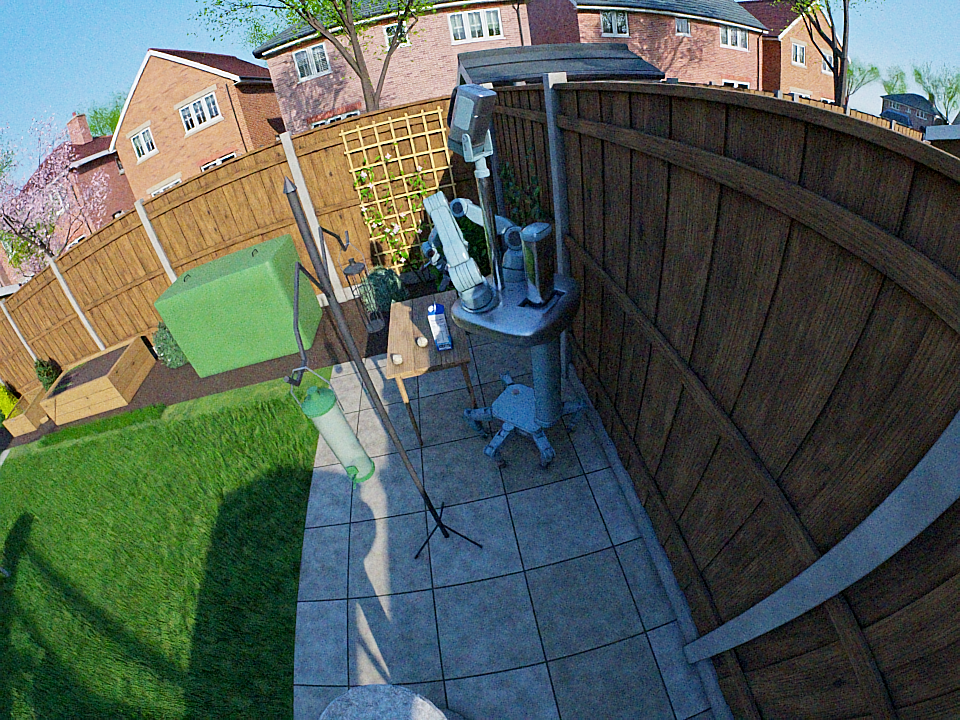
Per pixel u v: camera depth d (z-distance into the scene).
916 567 0.308
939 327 0.287
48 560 1.584
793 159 0.495
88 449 2.641
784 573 0.678
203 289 2.799
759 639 0.762
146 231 2.977
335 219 3.484
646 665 1.195
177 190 2.875
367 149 3.134
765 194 0.580
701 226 0.845
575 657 1.289
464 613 1.516
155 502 2.138
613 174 1.259
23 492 2.127
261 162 2.973
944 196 0.233
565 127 1.492
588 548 1.679
